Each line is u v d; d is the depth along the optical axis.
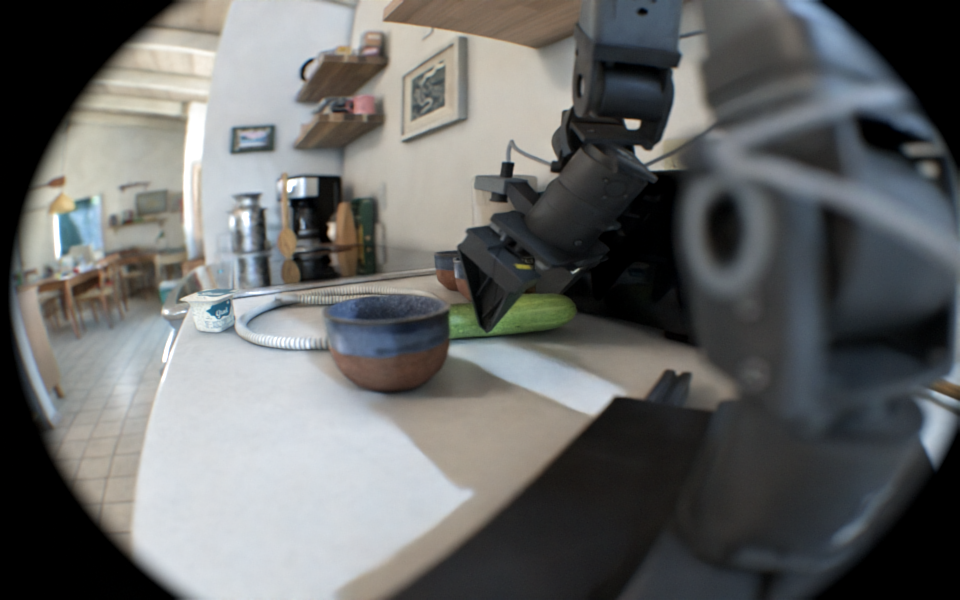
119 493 0.924
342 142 1.728
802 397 0.063
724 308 0.090
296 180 1.559
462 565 0.102
